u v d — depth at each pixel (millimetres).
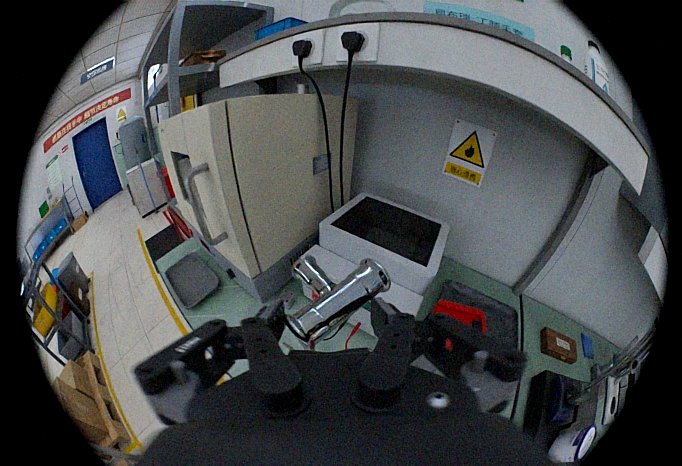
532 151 339
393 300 345
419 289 354
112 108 1593
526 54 109
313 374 53
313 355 65
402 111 498
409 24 181
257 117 252
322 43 264
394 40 213
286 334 423
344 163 528
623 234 167
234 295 487
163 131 333
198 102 950
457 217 580
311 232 532
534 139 318
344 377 52
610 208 200
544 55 85
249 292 473
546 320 430
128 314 962
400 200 669
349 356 64
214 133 209
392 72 438
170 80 325
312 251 430
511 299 515
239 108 218
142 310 1040
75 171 1286
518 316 435
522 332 416
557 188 331
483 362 50
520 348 376
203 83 605
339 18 213
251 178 299
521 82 147
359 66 287
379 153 617
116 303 983
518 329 400
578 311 382
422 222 492
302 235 500
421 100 449
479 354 52
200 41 497
